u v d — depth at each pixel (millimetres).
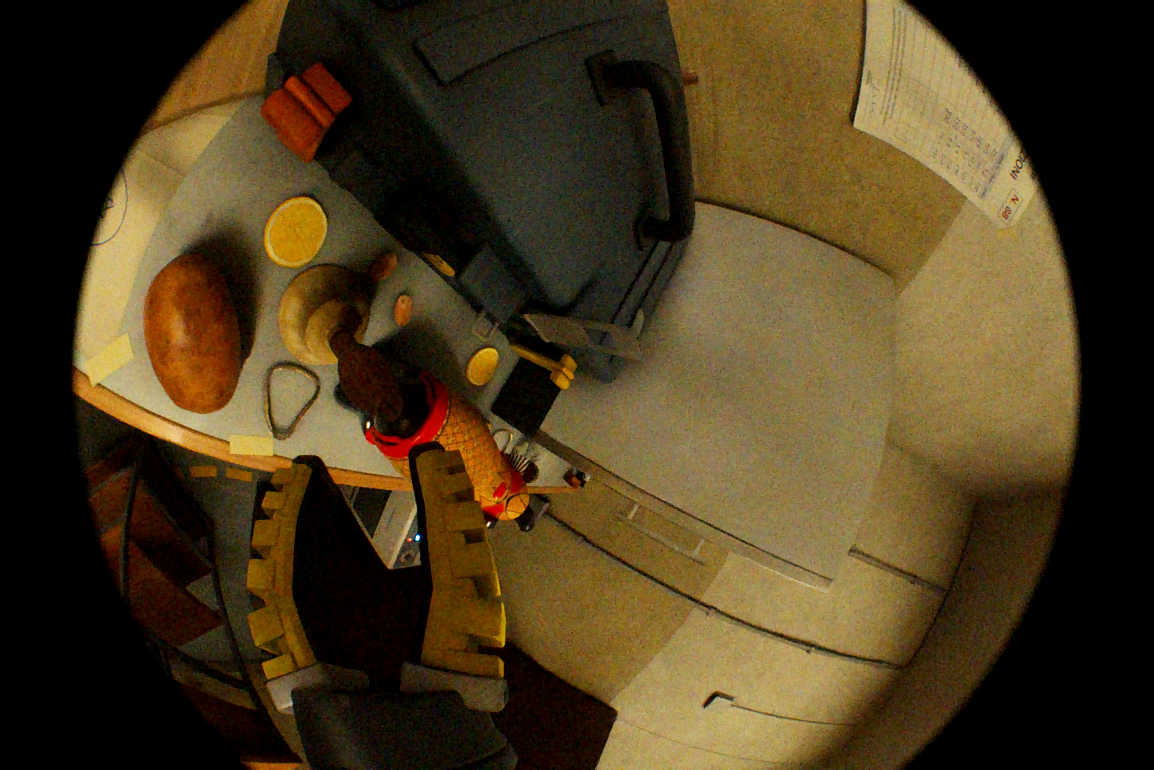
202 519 342
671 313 352
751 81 177
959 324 182
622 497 881
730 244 357
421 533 65
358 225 160
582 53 81
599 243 175
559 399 362
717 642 603
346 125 65
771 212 356
